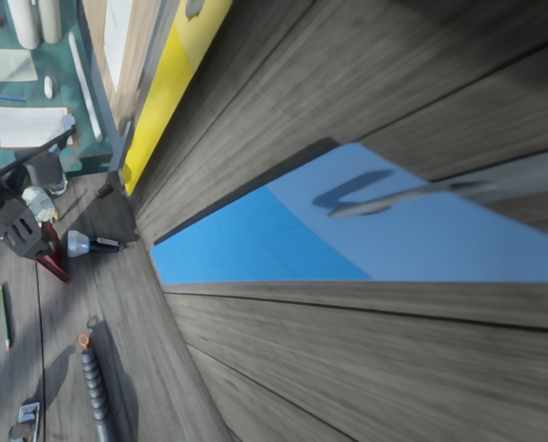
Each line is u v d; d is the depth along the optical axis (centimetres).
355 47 14.2
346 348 16.3
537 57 11.4
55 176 17.4
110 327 35.8
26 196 47.5
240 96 19.0
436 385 14.4
